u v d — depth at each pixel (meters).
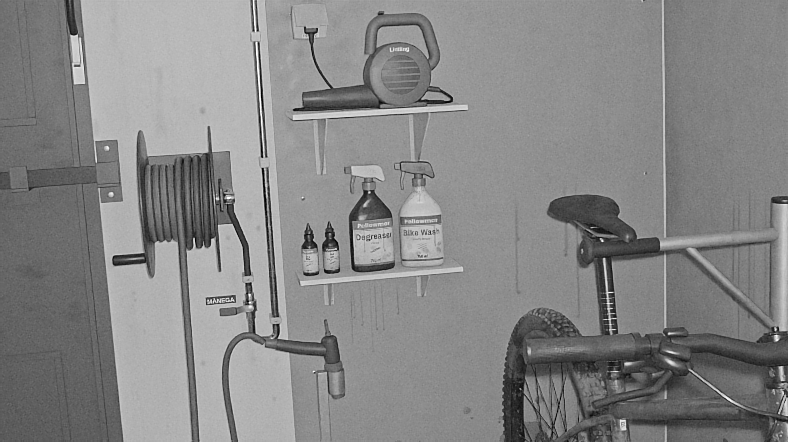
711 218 2.407
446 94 2.321
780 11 2.044
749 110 2.196
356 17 2.433
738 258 2.294
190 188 2.140
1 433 2.462
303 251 2.412
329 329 2.537
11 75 2.344
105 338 2.461
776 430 1.294
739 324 2.312
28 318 2.434
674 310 2.646
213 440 2.529
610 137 2.600
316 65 2.367
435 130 2.511
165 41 2.364
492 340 2.623
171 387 2.489
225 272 2.472
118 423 2.498
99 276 2.436
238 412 2.531
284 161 2.453
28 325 2.436
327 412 2.395
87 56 2.336
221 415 2.524
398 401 2.600
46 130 2.377
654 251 1.818
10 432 2.466
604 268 1.891
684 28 2.465
